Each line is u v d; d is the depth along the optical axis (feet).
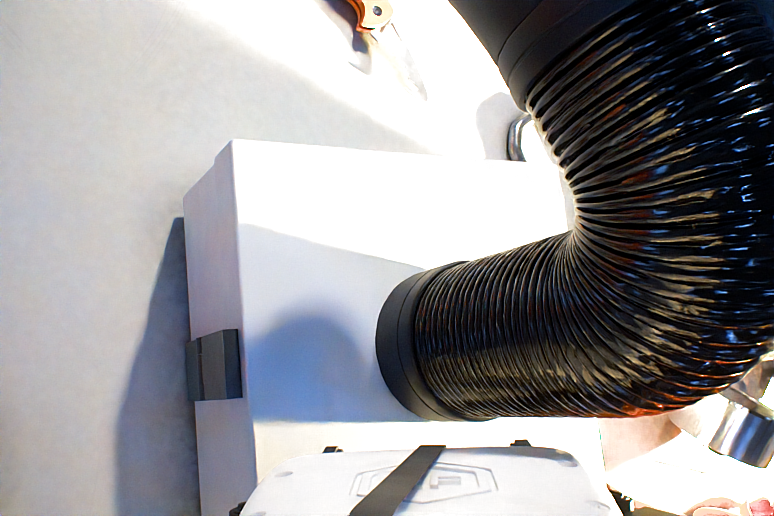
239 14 1.510
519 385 0.863
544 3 0.659
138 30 1.390
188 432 1.284
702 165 0.608
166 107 1.387
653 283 0.660
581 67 0.654
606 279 0.698
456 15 1.830
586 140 0.671
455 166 1.278
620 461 1.806
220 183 1.109
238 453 1.041
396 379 1.080
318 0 1.621
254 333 1.025
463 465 0.651
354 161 1.171
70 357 1.211
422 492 0.579
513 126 1.818
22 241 1.210
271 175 1.090
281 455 1.009
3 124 1.232
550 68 0.683
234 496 1.074
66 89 1.298
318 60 1.588
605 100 0.644
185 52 1.430
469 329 0.915
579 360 0.762
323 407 1.056
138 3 1.401
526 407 0.899
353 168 1.167
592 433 1.315
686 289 0.647
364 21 1.613
